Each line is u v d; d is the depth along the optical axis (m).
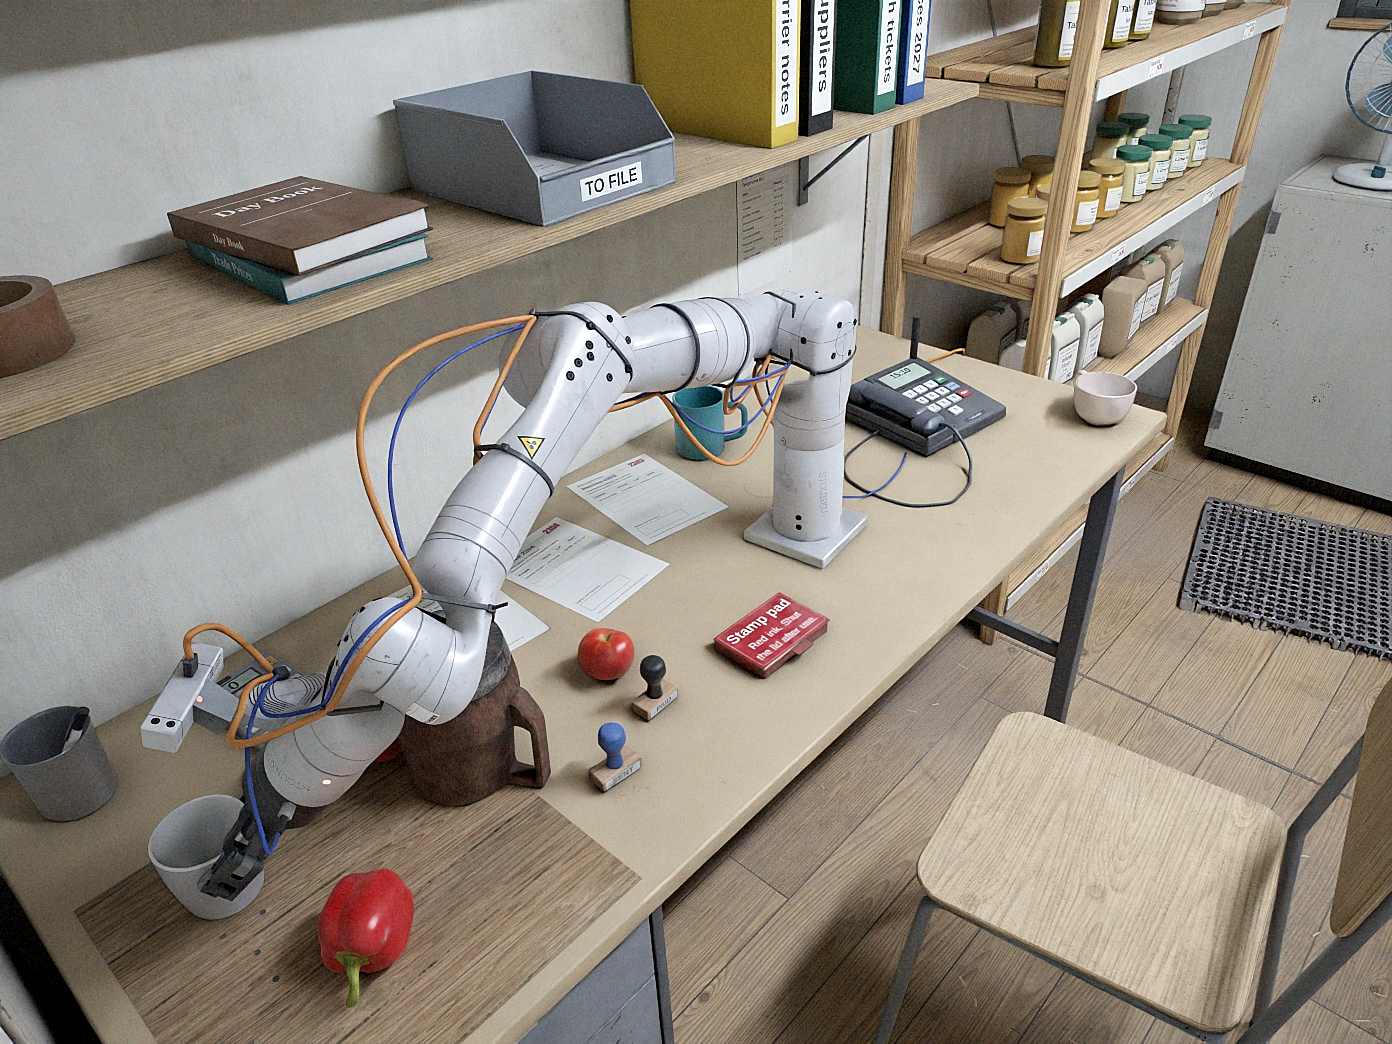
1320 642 2.229
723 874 1.798
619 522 1.430
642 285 1.534
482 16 1.175
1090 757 1.395
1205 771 1.946
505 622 1.252
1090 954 1.150
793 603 1.228
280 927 0.903
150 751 1.094
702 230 1.590
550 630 1.236
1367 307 2.409
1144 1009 1.117
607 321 0.870
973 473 1.499
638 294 1.535
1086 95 1.619
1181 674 2.172
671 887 0.938
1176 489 2.781
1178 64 1.841
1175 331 2.465
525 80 1.223
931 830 1.858
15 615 1.030
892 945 1.668
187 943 0.894
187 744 1.101
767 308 1.178
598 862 0.947
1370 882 0.887
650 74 1.336
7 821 1.021
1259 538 2.529
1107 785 1.353
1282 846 1.260
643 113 1.128
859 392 1.621
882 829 1.865
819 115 1.299
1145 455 2.709
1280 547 2.489
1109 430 1.588
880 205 1.941
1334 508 2.670
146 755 1.090
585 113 1.192
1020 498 1.436
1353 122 2.565
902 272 2.016
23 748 1.016
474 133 1.037
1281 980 1.588
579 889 0.923
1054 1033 1.534
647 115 1.125
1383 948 1.625
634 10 1.307
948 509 1.421
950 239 2.022
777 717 1.095
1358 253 2.373
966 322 2.395
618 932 0.893
